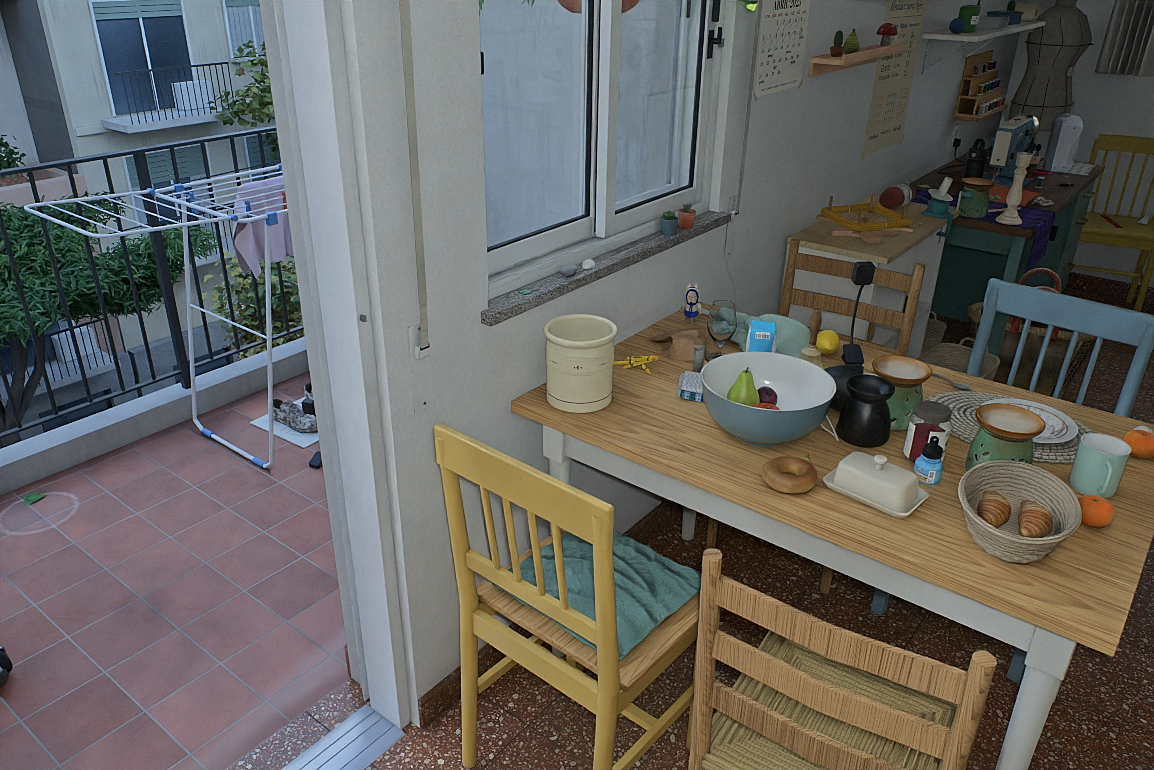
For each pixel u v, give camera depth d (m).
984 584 1.400
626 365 2.099
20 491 2.933
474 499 1.981
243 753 1.995
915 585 1.532
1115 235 4.205
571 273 2.004
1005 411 1.681
